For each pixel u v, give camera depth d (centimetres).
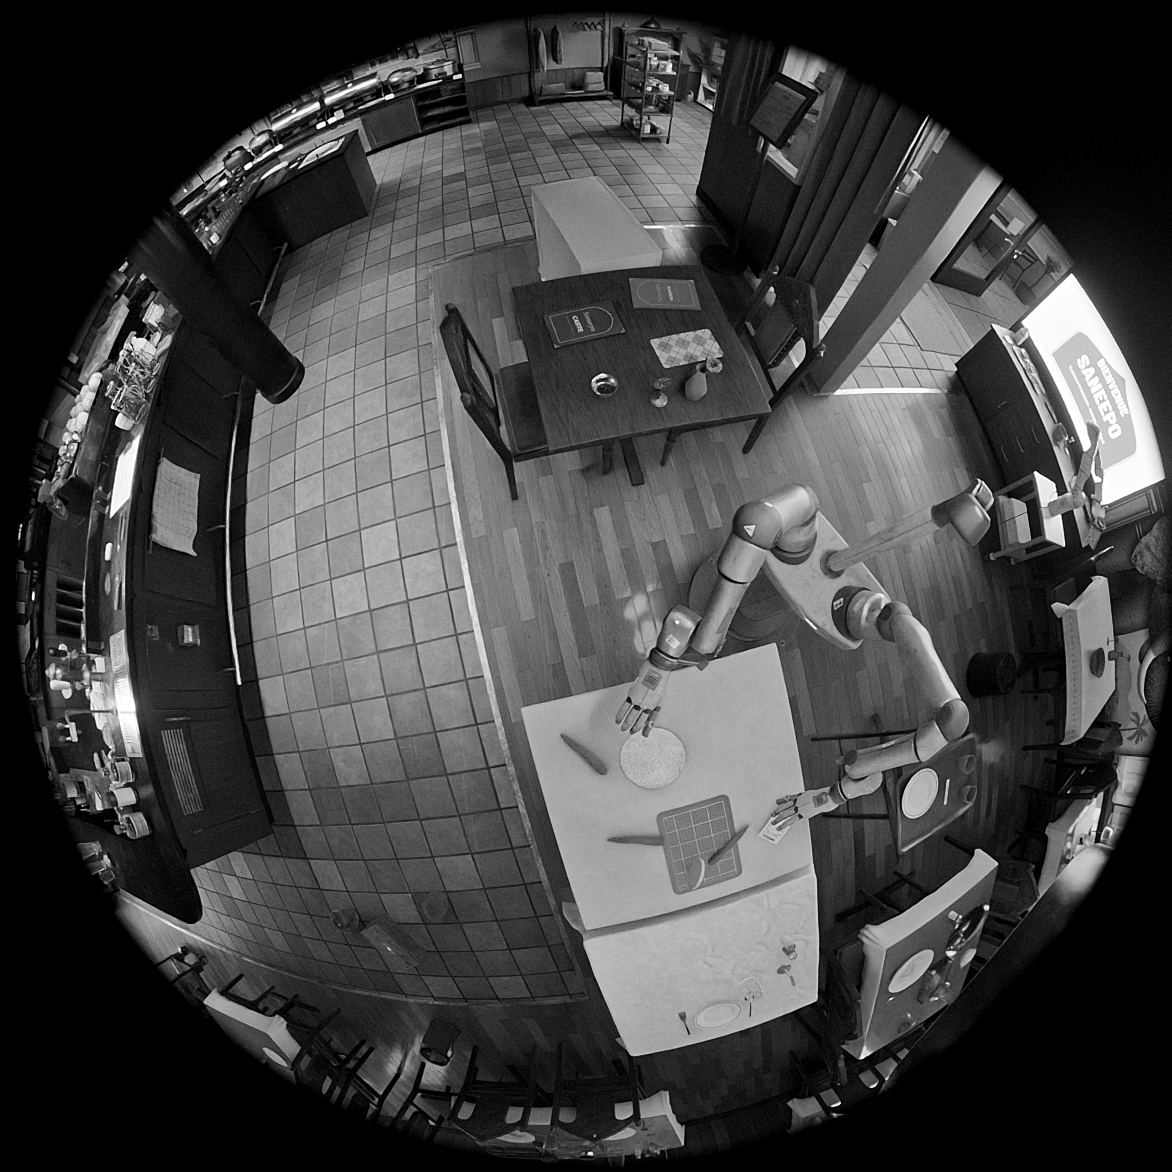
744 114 136.6
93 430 88.8
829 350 201.2
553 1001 177.7
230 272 174.7
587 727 129.5
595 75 251.4
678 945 118.5
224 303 131.5
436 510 215.6
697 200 255.0
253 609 207.4
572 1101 120.7
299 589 209.5
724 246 241.9
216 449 196.9
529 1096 114.0
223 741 166.8
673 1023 111.8
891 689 205.1
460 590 210.2
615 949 118.3
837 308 240.3
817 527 119.8
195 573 172.6
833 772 199.1
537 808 196.3
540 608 209.4
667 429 144.4
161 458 139.3
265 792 192.7
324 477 218.3
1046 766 194.6
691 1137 121.3
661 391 138.8
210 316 128.9
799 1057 161.3
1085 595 145.2
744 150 168.0
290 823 190.7
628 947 118.4
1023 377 162.8
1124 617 124.0
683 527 215.5
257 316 165.0
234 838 145.6
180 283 93.3
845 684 205.5
